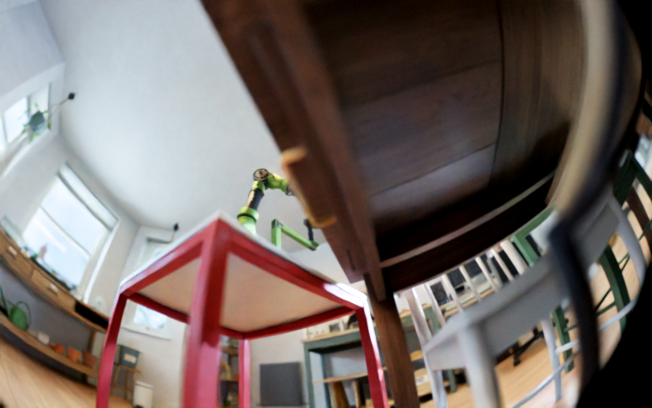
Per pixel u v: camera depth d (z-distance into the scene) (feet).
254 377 6.756
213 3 0.668
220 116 6.666
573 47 0.585
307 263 10.262
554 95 0.865
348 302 1.798
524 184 1.177
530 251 1.648
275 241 3.181
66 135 6.314
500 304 0.496
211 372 0.594
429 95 0.923
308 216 1.144
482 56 0.787
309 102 0.569
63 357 2.377
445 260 1.499
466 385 2.916
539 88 0.851
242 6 0.542
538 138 1.096
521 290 0.475
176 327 6.397
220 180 8.100
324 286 1.607
